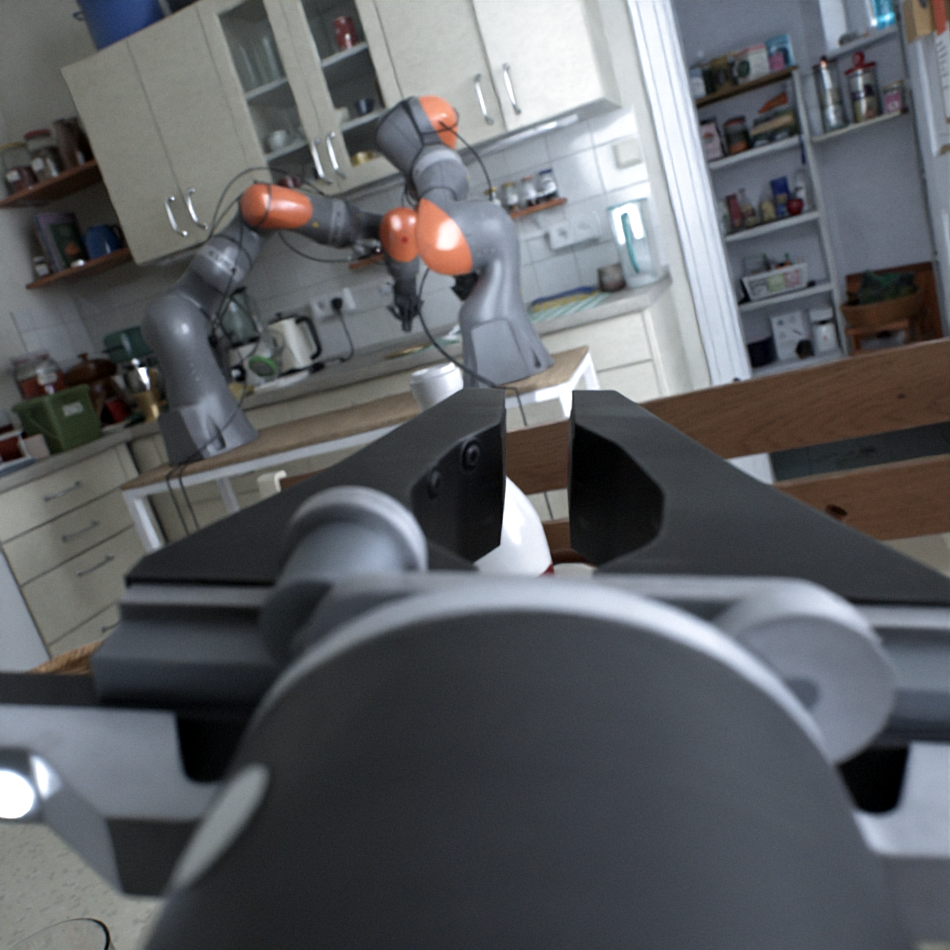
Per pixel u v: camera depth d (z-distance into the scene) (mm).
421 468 127
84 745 81
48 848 652
